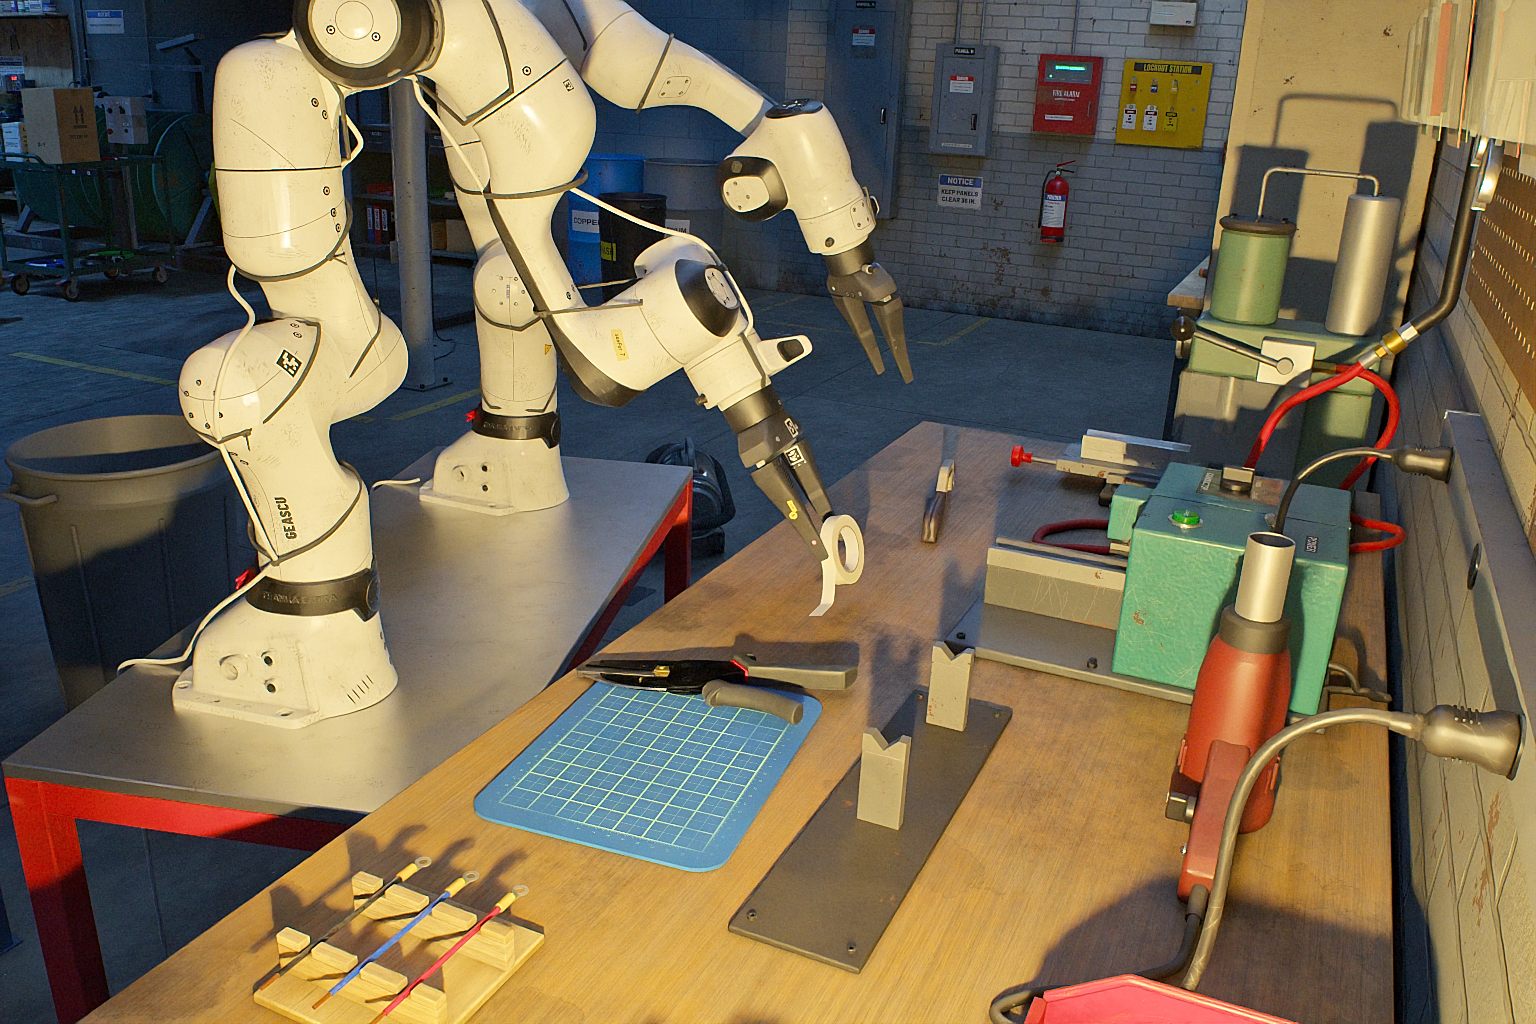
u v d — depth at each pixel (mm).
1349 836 1012
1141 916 903
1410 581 1546
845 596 1442
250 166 1061
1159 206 7605
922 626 1373
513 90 1085
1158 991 716
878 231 8410
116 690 1255
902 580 1496
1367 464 1611
